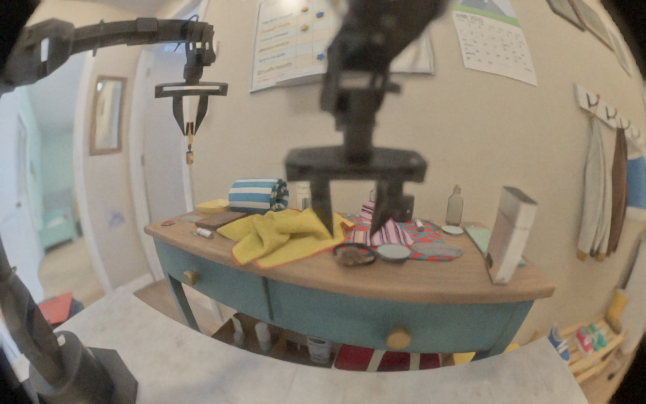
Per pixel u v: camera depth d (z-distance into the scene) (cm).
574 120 22.0
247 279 30.5
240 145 64.1
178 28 16.8
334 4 8.2
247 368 20.2
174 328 24.4
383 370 51.7
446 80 38.9
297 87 53.0
